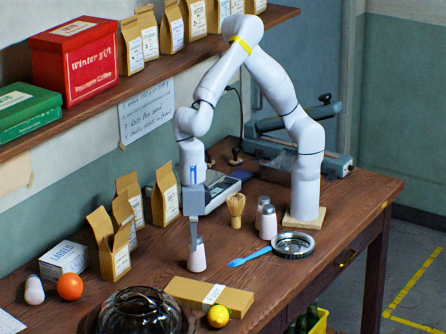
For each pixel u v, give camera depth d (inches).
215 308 91.87
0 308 95.26
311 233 110.14
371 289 129.23
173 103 122.79
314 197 110.44
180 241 108.63
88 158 110.11
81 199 110.75
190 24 107.01
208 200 98.41
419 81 170.49
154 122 120.04
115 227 103.30
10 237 101.02
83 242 108.42
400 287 161.87
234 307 93.90
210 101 95.05
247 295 95.93
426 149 175.32
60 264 99.04
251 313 94.90
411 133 175.88
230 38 97.79
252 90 143.28
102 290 98.92
